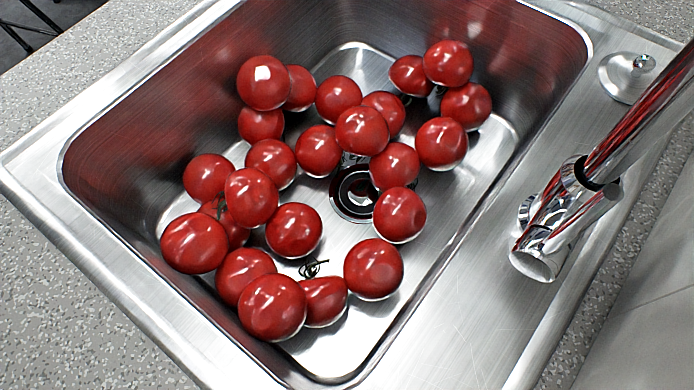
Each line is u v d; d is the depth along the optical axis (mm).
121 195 493
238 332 382
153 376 319
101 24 488
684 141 399
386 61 679
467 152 599
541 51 515
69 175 414
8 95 444
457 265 349
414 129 619
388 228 496
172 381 317
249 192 461
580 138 401
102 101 435
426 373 313
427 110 634
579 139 400
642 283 308
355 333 493
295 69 578
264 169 530
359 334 493
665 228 334
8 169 401
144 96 458
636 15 474
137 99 453
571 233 241
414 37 624
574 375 312
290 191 579
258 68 517
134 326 335
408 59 592
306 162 543
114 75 448
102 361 324
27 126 426
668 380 207
